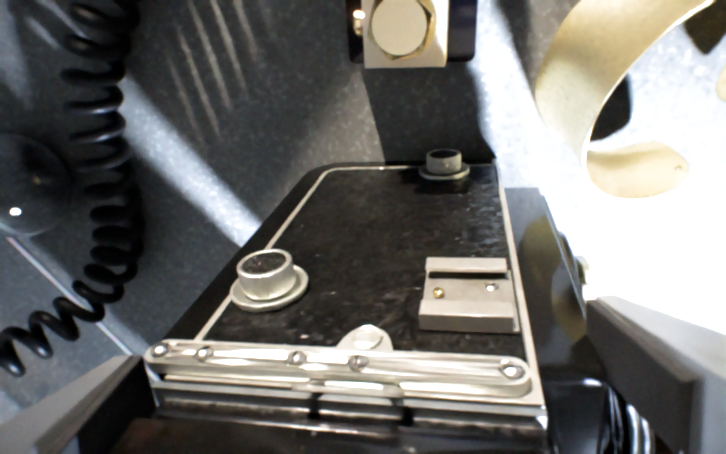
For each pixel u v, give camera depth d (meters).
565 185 0.184
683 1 0.117
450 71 0.172
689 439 0.069
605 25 0.139
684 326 0.076
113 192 0.199
